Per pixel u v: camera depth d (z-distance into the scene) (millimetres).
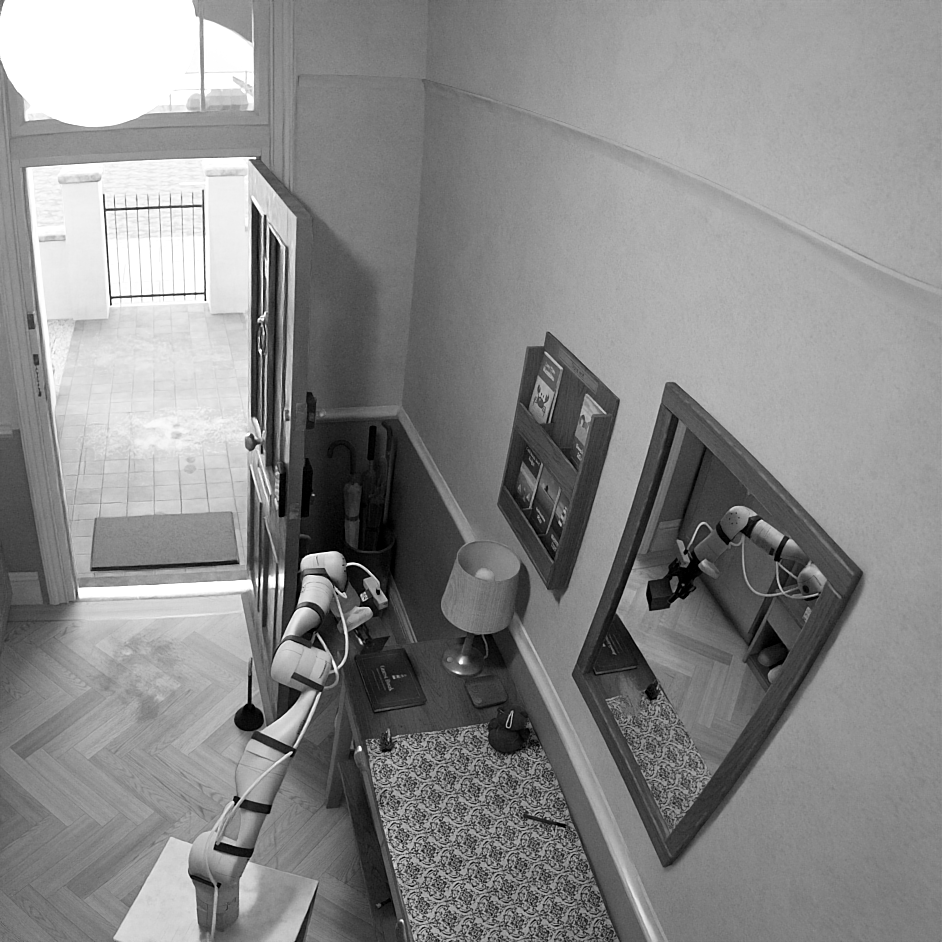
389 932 1842
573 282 1710
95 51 806
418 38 2503
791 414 977
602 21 1383
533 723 1954
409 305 3008
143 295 6837
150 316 6772
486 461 2324
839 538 856
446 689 2093
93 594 3652
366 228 2845
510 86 1912
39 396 3054
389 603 3443
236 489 4428
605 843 1471
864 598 795
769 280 1008
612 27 1350
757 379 1064
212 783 2705
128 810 2594
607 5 1346
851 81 754
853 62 746
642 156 1311
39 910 2196
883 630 757
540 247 1866
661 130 1259
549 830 1627
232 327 6521
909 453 724
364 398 3197
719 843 1050
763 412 1052
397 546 3359
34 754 2813
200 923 1452
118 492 4416
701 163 1150
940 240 665
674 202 1259
